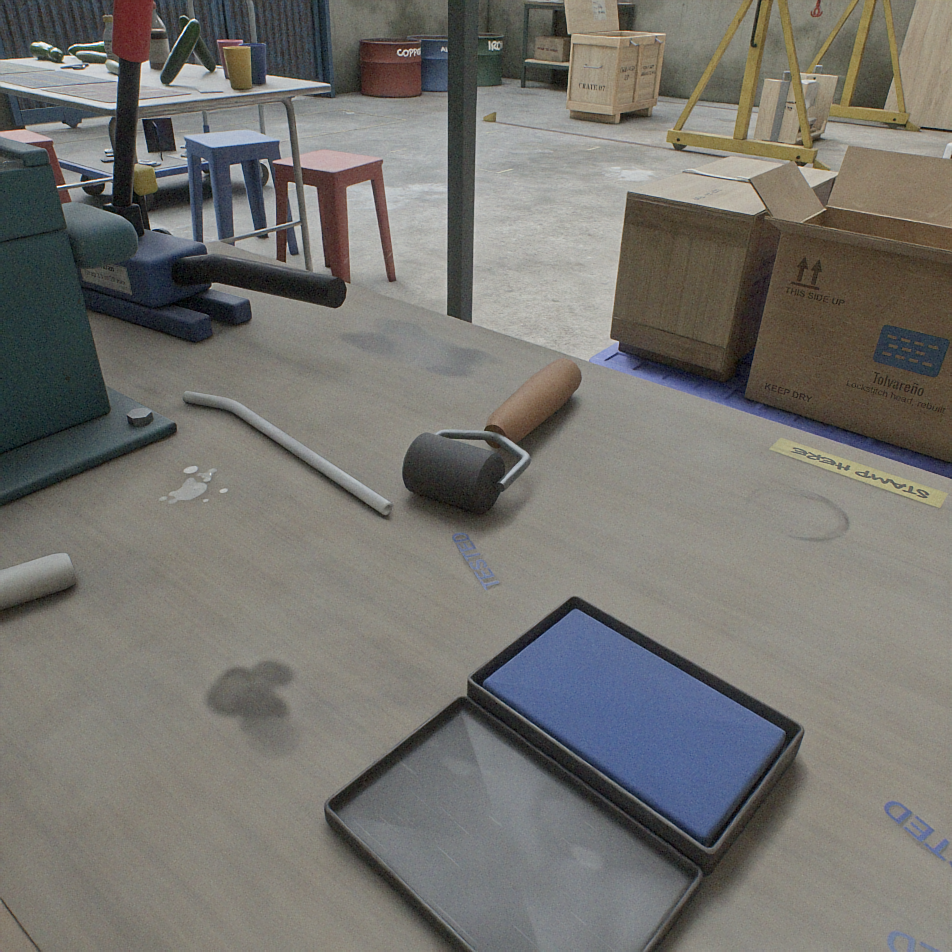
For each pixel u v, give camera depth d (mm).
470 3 1747
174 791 291
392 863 266
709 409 553
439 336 651
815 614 378
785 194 1843
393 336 649
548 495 459
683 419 540
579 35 6180
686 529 433
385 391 566
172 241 659
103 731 313
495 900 256
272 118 6235
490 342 643
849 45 6680
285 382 574
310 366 598
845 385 1811
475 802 286
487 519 437
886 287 1674
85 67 2598
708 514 446
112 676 336
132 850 271
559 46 7807
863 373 1775
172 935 248
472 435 480
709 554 415
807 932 253
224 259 608
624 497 458
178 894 259
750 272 1889
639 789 279
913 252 1560
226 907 255
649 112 6705
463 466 425
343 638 358
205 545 413
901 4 6348
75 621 364
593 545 420
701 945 249
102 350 615
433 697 330
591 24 6398
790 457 500
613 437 517
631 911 254
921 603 386
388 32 7692
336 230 2774
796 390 1888
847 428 1848
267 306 700
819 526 438
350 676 339
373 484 464
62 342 472
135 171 674
